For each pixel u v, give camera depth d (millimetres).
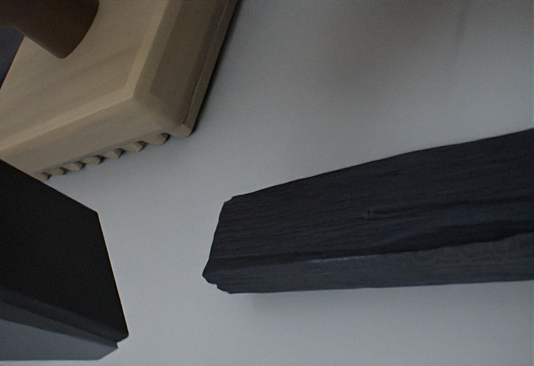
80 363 186
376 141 143
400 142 138
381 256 111
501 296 108
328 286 125
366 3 165
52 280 92
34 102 231
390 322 121
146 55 188
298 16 184
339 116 154
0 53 343
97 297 98
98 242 106
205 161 186
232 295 154
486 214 102
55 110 215
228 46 204
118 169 220
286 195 137
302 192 134
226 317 152
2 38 354
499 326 107
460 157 111
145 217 195
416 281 111
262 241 135
